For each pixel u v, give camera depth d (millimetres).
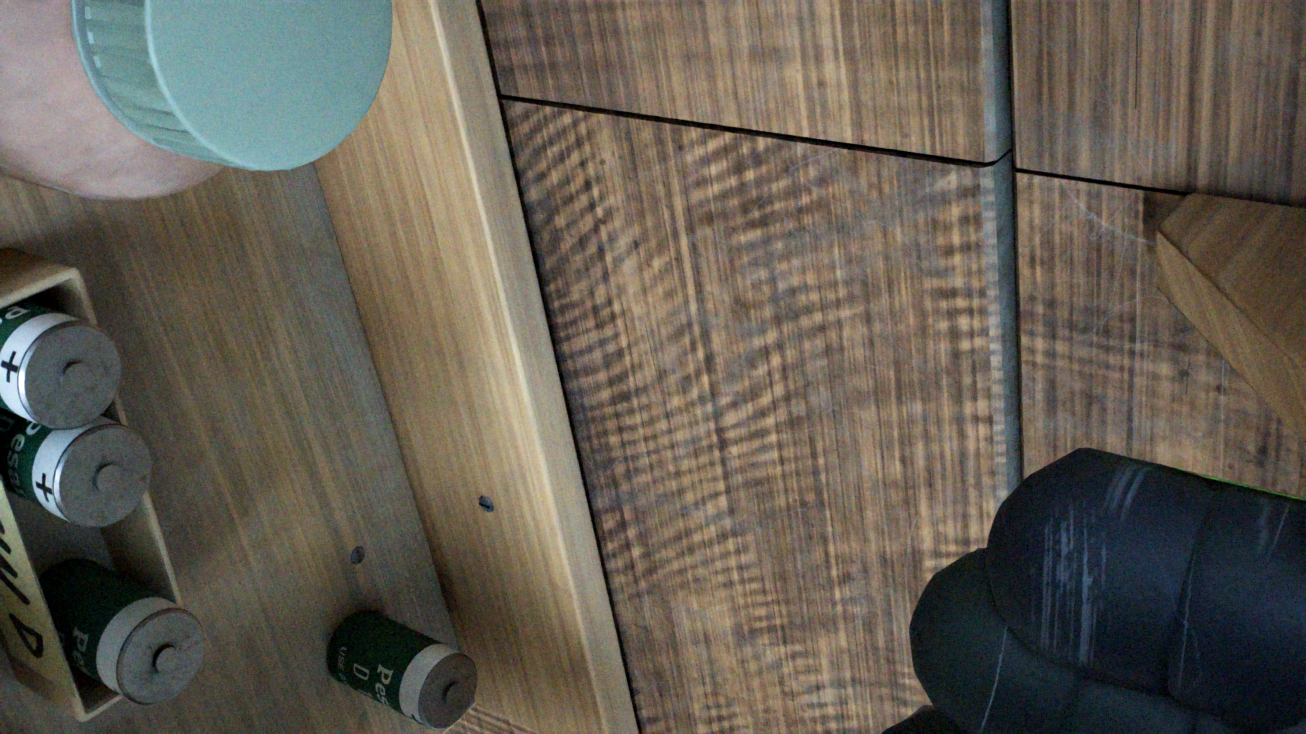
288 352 570
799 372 488
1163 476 77
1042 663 93
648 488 573
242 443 562
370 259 568
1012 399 448
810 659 564
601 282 528
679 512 569
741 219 469
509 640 654
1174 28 349
